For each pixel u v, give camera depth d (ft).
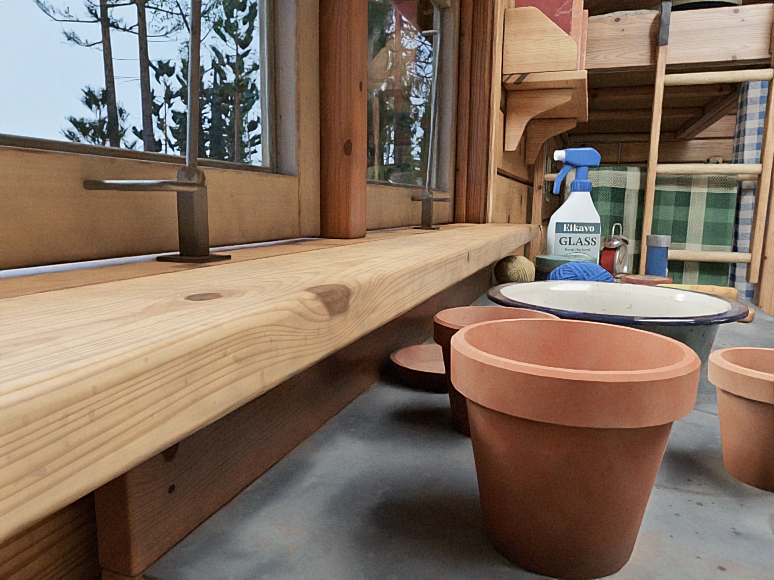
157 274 0.896
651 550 0.802
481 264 1.798
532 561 0.745
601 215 5.811
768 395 0.921
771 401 0.919
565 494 0.694
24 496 0.345
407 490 0.961
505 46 3.876
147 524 0.746
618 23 5.530
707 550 0.804
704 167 5.282
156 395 0.448
